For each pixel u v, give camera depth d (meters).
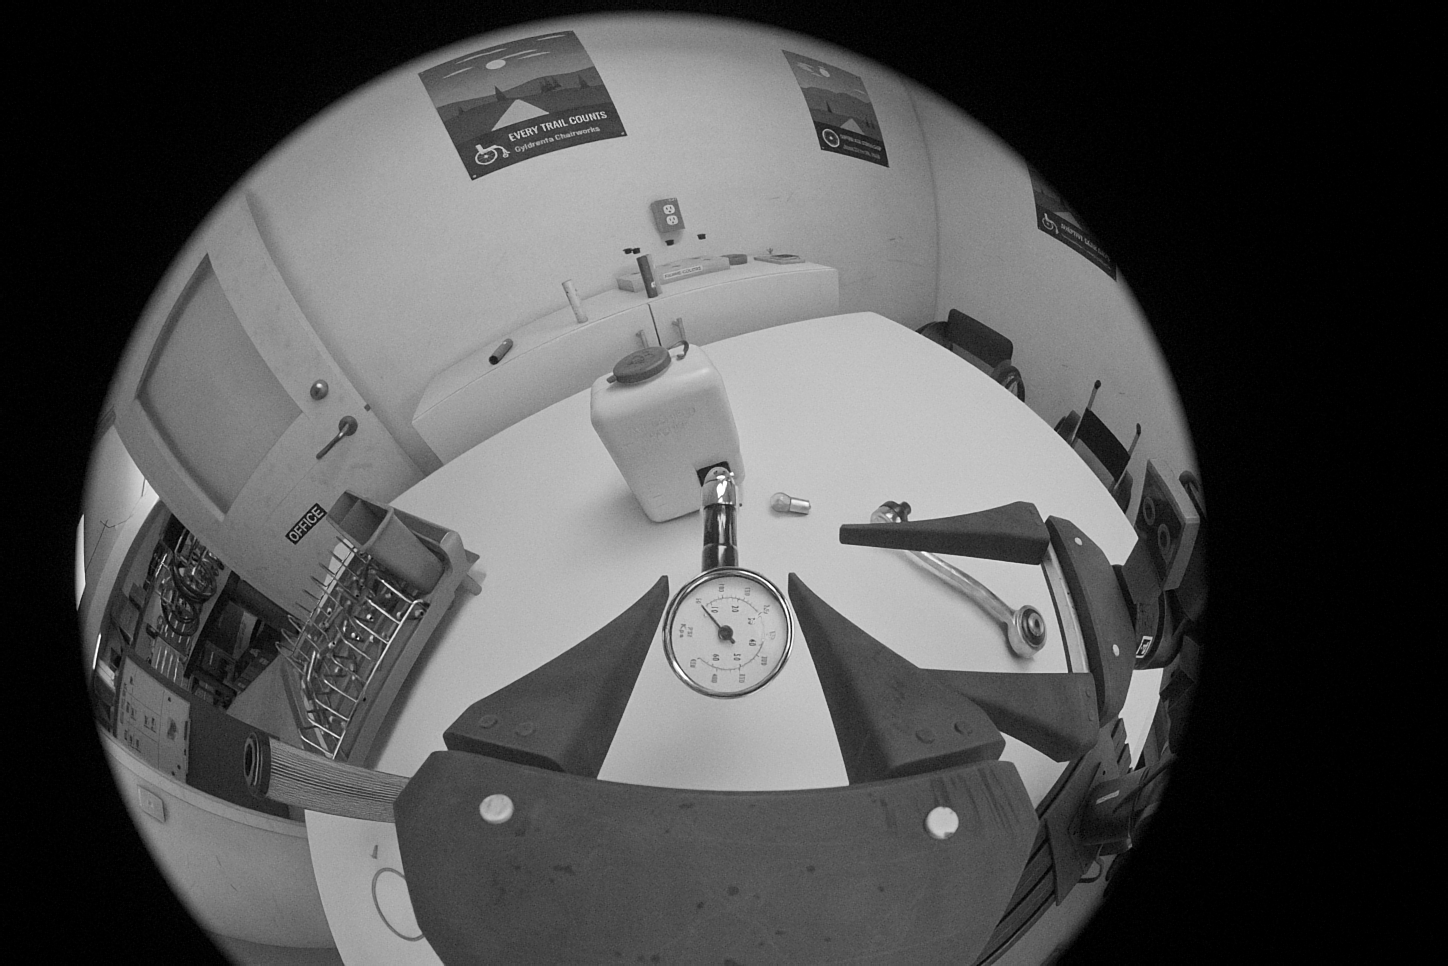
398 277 0.564
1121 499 0.318
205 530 0.577
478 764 0.055
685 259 0.782
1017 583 0.245
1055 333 0.451
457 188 0.424
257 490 0.655
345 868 0.253
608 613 0.372
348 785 0.201
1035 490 0.282
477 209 0.505
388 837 0.279
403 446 0.966
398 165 0.266
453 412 0.675
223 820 0.280
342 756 0.304
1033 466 0.299
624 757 0.289
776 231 0.766
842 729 0.076
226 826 0.278
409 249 0.514
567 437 0.581
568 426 0.601
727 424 0.302
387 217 0.396
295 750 0.169
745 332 0.759
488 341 0.841
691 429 0.303
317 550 0.938
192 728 0.631
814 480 0.394
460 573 0.400
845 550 0.335
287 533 0.823
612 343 0.693
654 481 0.352
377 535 0.311
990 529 0.121
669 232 0.730
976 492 0.316
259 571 0.844
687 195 0.629
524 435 0.632
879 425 0.416
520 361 0.651
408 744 0.345
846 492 0.372
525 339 0.726
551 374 0.703
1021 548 0.112
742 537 0.378
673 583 0.371
